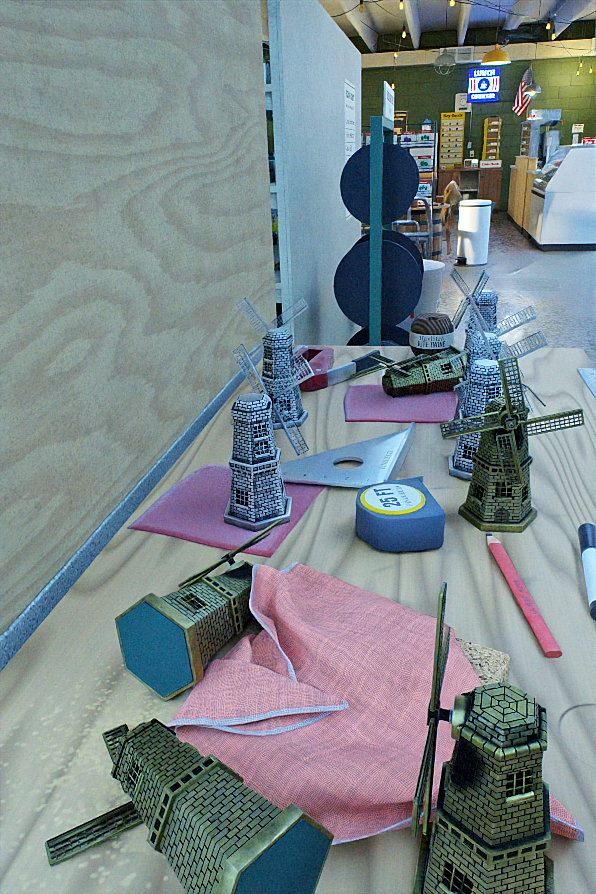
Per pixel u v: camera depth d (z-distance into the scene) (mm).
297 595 548
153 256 826
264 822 321
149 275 816
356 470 793
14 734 460
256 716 443
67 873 368
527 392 1054
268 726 437
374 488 677
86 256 666
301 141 2438
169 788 345
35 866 373
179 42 880
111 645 540
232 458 688
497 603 571
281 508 704
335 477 779
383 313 2620
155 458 858
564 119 13067
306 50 2460
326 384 1102
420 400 1035
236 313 1188
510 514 672
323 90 2853
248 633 547
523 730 289
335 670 464
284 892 324
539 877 314
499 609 564
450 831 315
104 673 511
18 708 481
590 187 8168
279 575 556
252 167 1252
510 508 670
